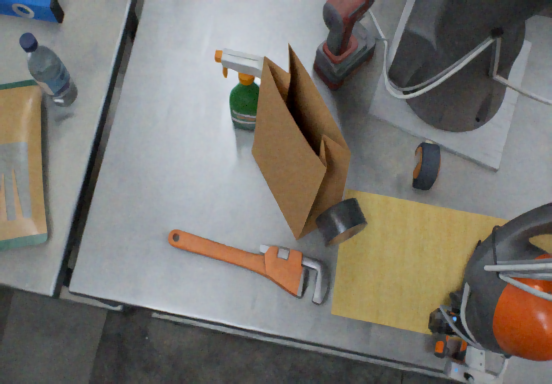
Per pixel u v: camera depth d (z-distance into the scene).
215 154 1.126
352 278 1.047
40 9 1.205
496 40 0.877
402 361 1.005
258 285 1.045
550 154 1.129
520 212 1.091
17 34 1.235
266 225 1.081
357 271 1.052
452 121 1.104
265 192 1.102
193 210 1.090
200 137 1.138
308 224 1.056
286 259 1.032
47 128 1.171
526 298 0.675
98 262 1.057
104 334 1.903
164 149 1.129
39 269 1.084
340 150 0.790
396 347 1.011
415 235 1.073
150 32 1.214
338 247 1.068
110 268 1.054
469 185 1.108
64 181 1.137
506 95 1.154
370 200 1.095
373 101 1.148
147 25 1.219
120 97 1.165
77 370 1.866
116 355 1.882
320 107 0.834
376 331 1.020
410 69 1.109
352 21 0.975
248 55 0.943
